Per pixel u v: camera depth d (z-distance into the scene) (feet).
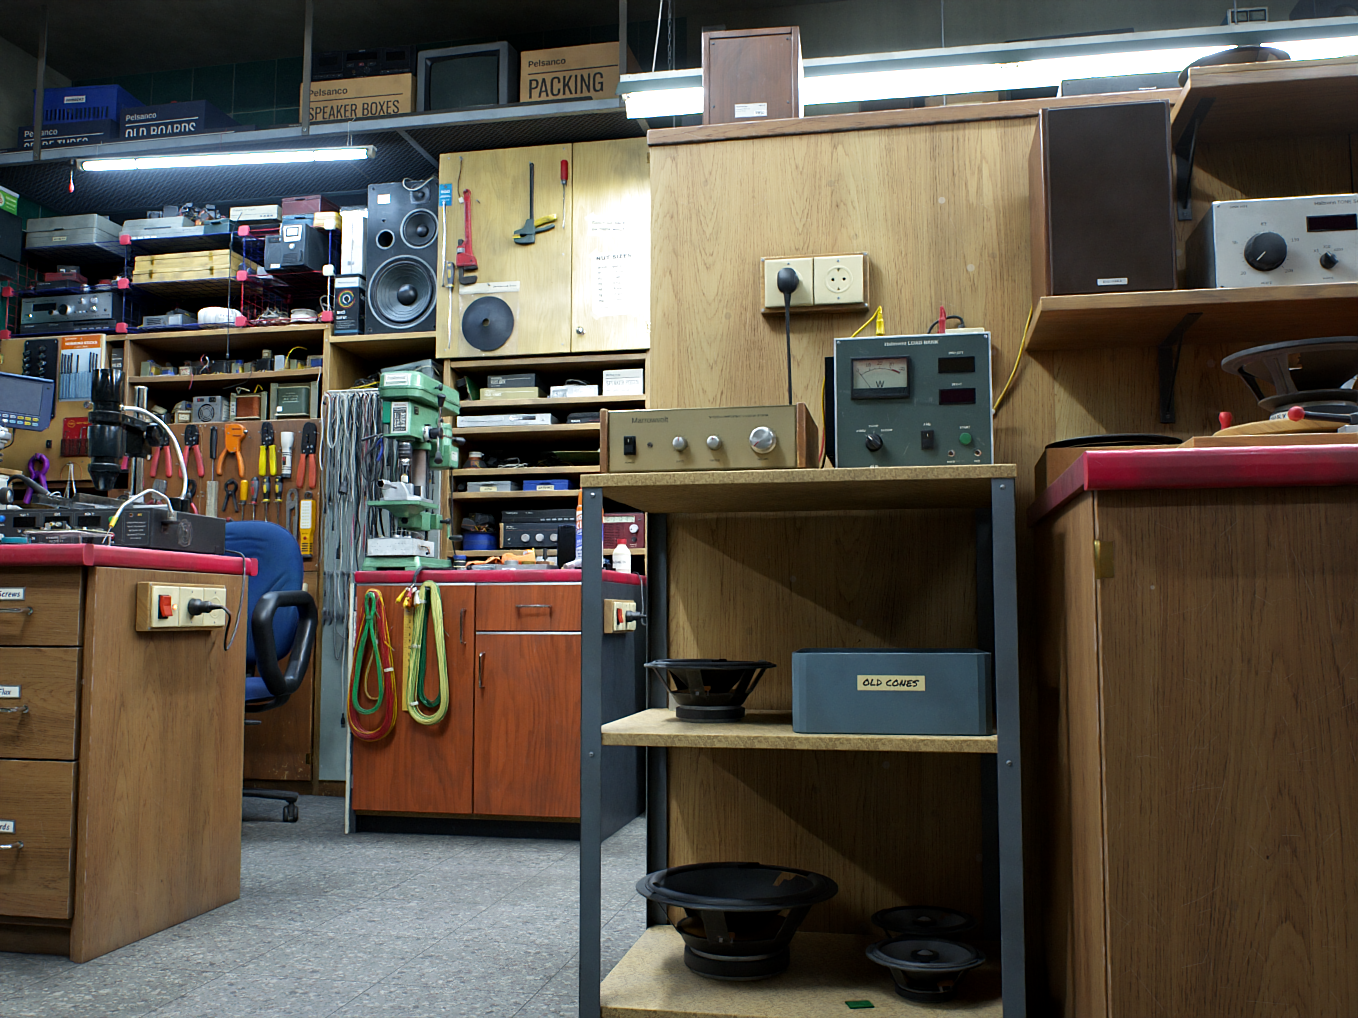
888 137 6.825
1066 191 5.847
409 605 11.631
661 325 6.994
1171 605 4.192
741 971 5.599
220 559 8.876
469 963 7.364
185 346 15.696
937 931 5.795
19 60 16.190
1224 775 4.111
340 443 14.405
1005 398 6.573
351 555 14.369
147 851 7.960
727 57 7.609
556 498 14.293
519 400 14.203
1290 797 4.064
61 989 6.803
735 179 6.982
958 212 6.710
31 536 8.449
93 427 8.906
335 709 14.241
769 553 6.756
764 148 6.963
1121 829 4.162
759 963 5.621
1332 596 4.091
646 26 15.542
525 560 12.357
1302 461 4.048
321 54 14.815
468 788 11.516
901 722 5.229
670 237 7.029
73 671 7.468
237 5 15.119
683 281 6.991
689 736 5.295
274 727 14.384
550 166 14.298
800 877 6.058
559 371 14.663
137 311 16.015
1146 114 5.802
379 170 15.350
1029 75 12.127
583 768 5.367
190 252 15.329
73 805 7.410
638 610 13.008
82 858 7.368
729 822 6.672
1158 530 4.222
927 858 6.447
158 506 9.010
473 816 11.547
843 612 6.647
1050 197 5.860
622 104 13.378
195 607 8.245
